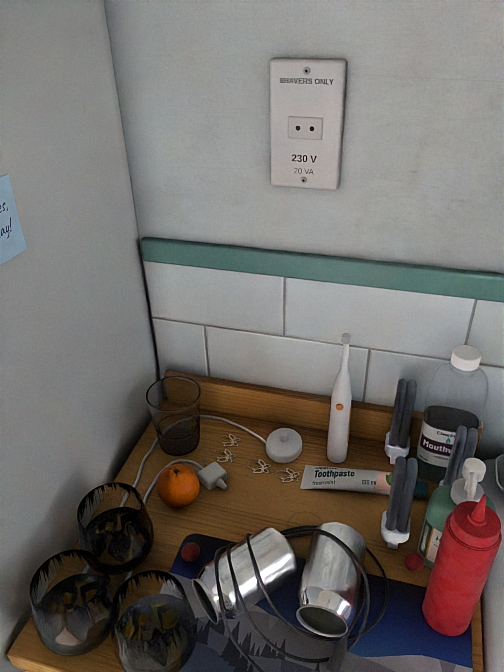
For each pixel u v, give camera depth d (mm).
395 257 739
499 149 634
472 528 549
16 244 570
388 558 718
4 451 601
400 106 638
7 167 546
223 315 854
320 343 833
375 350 813
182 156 744
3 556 624
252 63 656
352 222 729
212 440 895
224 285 824
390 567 707
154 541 747
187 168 752
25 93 556
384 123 652
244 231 780
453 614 609
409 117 642
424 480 819
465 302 734
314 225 746
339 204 721
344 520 766
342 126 660
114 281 780
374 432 878
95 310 741
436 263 728
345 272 754
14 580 650
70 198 653
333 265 753
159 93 706
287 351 858
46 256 624
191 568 712
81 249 690
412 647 626
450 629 626
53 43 586
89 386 754
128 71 702
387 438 830
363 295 770
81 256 692
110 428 829
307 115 661
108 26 678
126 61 696
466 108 621
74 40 619
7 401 594
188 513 782
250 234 780
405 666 610
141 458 868
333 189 702
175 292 856
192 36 658
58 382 681
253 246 789
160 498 781
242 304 834
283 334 843
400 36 600
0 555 619
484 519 553
